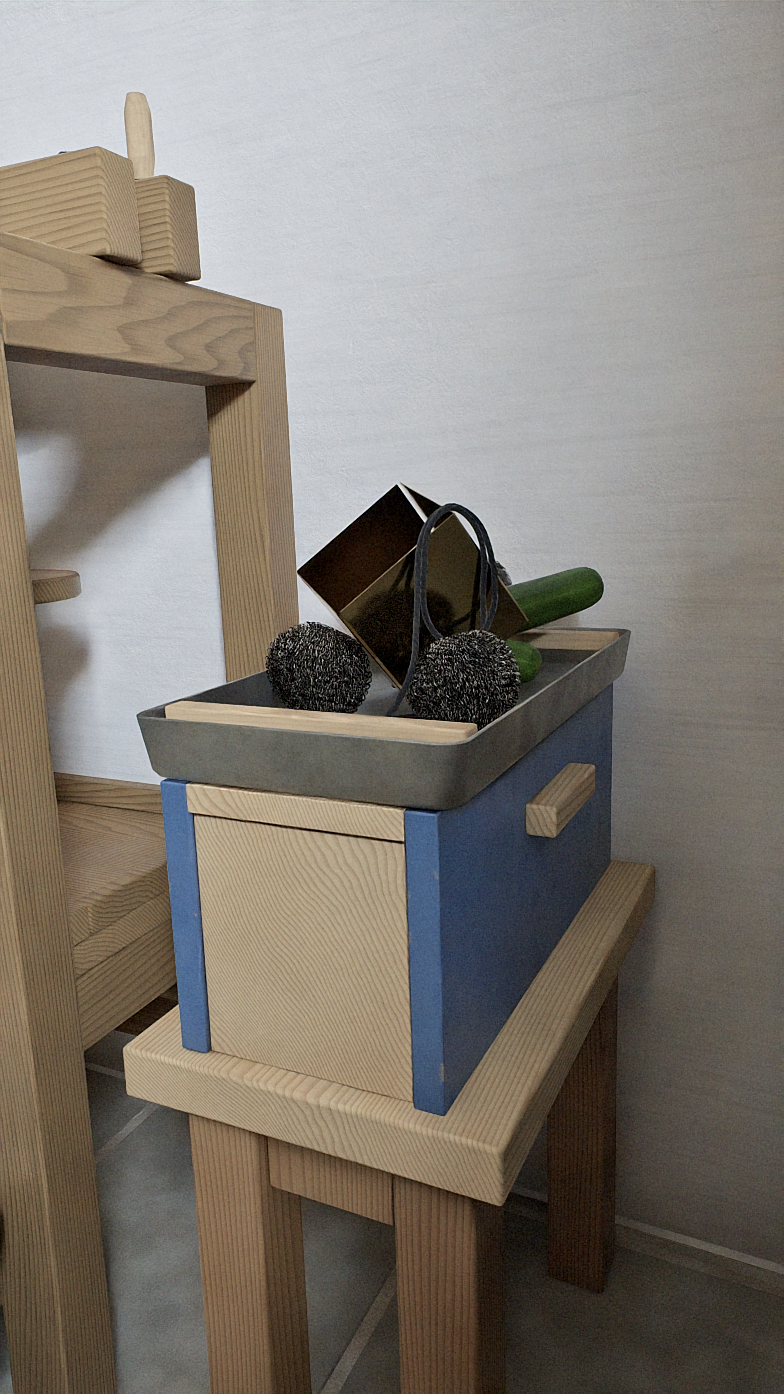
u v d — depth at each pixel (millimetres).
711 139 869
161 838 1103
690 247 893
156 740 651
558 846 823
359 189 1014
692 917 1023
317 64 1007
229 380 1011
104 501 1241
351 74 994
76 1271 870
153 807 1186
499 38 927
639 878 973
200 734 632
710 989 1031
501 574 951
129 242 825
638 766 1014
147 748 659
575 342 953
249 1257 739
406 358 1030
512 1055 682
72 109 1142
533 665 888
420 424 1039
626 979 1070
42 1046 813
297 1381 798
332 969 637
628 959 1064
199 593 1208
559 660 988
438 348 1013
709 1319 1008
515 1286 1055
